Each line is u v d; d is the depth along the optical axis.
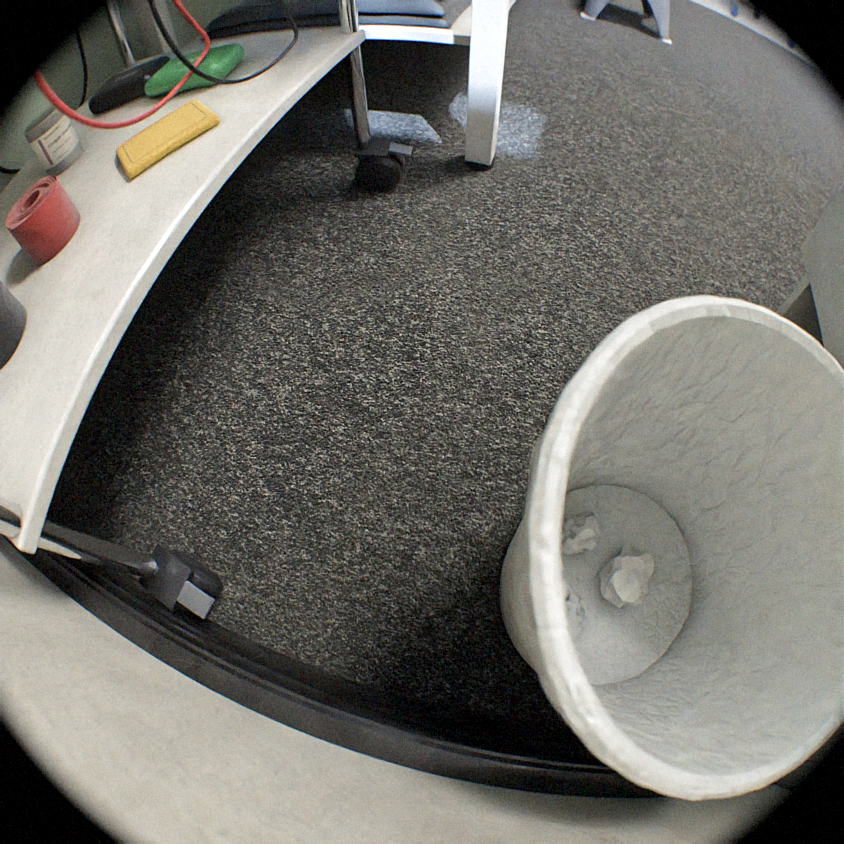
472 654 0.408
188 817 0.105
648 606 0.411
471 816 0.190
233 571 0.438
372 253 0.590
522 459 0.482
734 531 0.347
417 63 0.826
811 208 0.684
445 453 0.486
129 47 0.422
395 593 0.432
